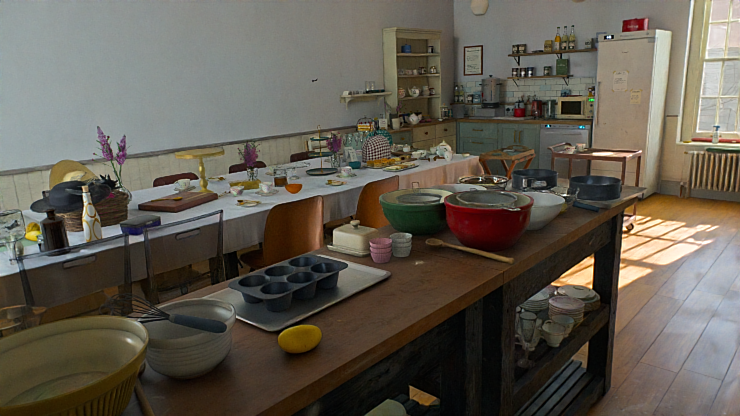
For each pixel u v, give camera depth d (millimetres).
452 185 2163
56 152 4153
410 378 1282
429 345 1325
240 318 1211
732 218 5196
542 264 1775
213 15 4979
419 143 6827
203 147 5004
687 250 4349
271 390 938
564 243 1760
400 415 1545
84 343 942
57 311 3682
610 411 2344
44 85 4030
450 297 1300
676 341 2916
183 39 4794
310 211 3118
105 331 949
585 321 2192
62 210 2692
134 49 4487
